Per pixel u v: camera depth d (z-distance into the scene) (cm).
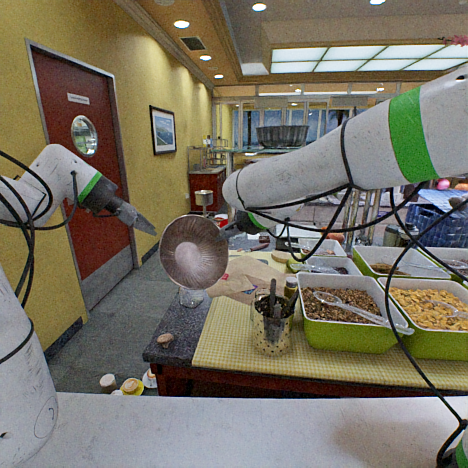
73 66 193.5
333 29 386.7
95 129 224.4
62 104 185.4
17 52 142.0
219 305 90.9
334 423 48.9
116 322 215.0
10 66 138.6
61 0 170.1
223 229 79.2
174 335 77.0
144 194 315.4
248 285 101.9
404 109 29.8
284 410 51.7
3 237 140.8
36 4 151.3
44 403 31.9
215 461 43.1
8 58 137.0
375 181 35.5
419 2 324.3
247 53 536.8
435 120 27.2
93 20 204.2
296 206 64.6
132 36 266.4
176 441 46.2
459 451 36.7
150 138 324.4
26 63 148.2
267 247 140.1
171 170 404.9
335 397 99.0
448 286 81.5
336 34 391.3
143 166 309.2
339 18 374.7
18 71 143.6
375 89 707.7
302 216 265.8
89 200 64.9
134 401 53.7
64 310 189.7
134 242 296.0
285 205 46.8
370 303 77.2
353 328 63.4
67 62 186.6
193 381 107.0
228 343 73.6
